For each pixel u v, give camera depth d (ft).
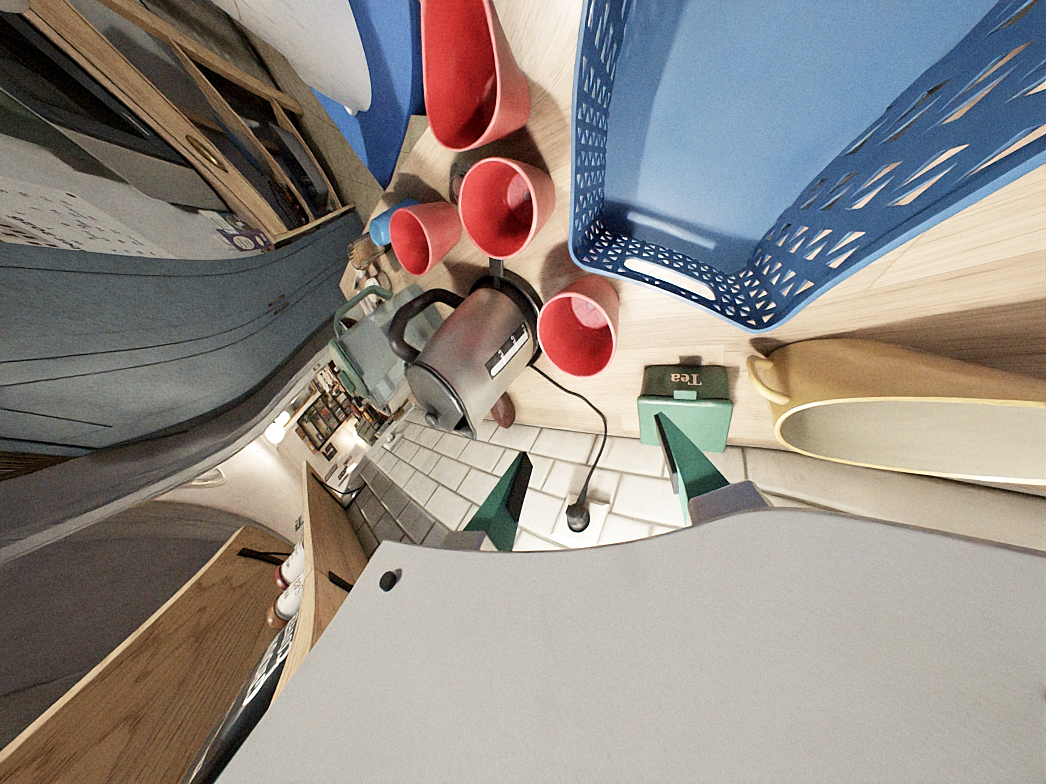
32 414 3.146
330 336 6.897
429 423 1.065
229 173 3.997
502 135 0.695
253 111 4.782
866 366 0.516
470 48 0.570
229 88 4.502
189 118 4.461
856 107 0.442
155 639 1.213
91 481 3.919
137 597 4.203
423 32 0.510
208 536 4.465
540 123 0.725
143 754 1.047
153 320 3.470
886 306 0.554
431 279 1.680
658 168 0.610
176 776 1.043
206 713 1.134
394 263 1.806
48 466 3.552
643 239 0.807
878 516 0.684
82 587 3.991
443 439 2.597
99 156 3.664
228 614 1.362
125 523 4.042
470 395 1.027
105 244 3.995
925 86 0.410
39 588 3.871
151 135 3.696
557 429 1.901
